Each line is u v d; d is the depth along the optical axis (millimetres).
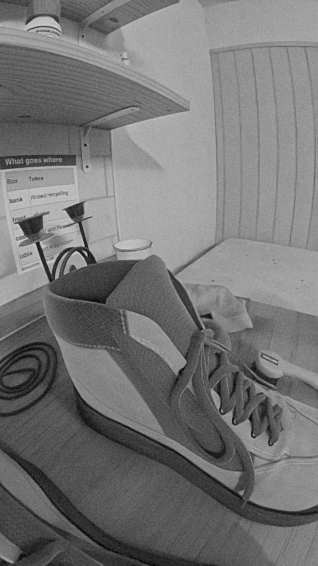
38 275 405
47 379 263
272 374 215
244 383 138
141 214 636
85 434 194
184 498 132
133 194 586
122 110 318
